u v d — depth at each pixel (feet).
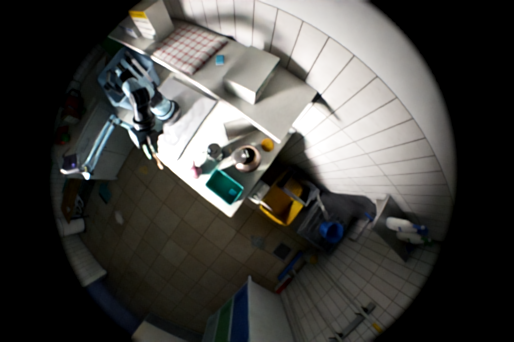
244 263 5.687
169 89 2.920
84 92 2.854
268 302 4.498
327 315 2.999
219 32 1.611
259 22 1.183
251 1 0.960
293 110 1.591
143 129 1.223
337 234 4.518
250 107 1.571
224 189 2.893
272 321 3.551
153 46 1.574
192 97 2.931
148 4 0.971
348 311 2.589
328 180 3.908
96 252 5.280
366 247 3.657
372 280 2.708
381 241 3.281
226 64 1.593
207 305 5.475
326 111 1.830
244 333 2.835
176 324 5.232
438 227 1.437
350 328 2.088
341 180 3.310
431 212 1.454
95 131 3.316
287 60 1.491
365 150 1.874
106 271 5.232
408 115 0.952
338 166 2.870
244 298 4.399
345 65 1.083
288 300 4.452
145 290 5.346
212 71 1.580
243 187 2.924
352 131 1.778
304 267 5.618
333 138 2.229
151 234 5.569
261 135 2.996
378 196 2.567
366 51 0.819
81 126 2.802
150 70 2.377
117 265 5.337
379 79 0.937
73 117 2.486
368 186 2.587
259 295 4.649
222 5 1.133
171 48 1.562
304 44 1.162
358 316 2.203
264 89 1.591
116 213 5.521
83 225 5.174
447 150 0.743
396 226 1.886
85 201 5.421
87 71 2.779
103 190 5.527
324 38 0.973
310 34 1.019
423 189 1.377
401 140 1.233
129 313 5.115
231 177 2.925
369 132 1.554
